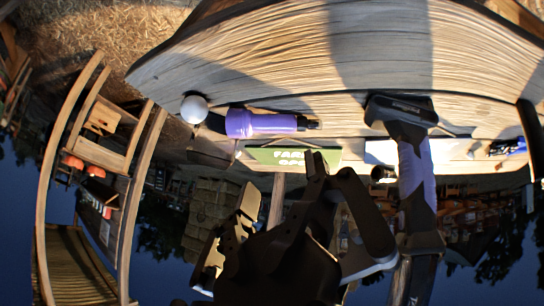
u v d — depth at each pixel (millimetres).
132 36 852
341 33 128
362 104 213
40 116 2458
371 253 56
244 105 261
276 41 149
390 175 401
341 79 181
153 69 196
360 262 62
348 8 105
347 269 64
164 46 171
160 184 4389
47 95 1428
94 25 661
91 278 1163
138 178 1368
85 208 1752
